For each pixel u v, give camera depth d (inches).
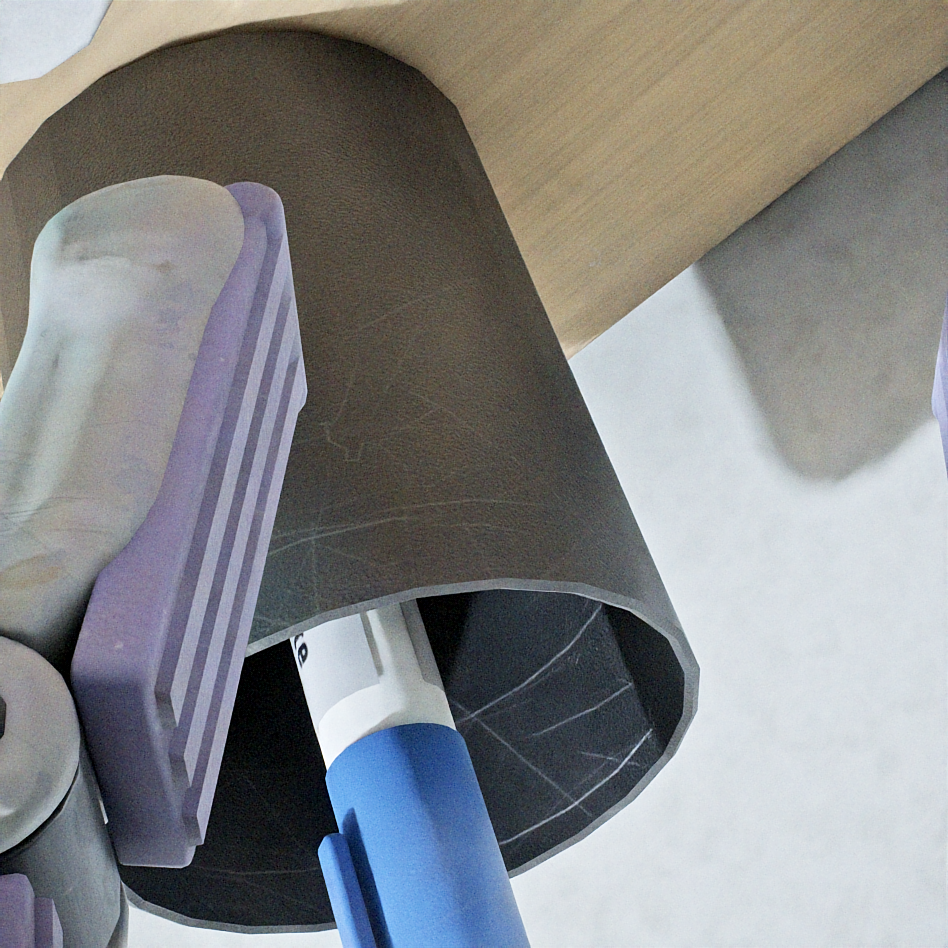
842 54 13.18
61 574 3.87
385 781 10.22
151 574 3.90
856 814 13.00
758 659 13.80
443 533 9.62
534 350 10.92
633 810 14.05
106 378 4.23
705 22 12.65
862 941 12.71
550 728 12.02
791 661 13.64
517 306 11.11
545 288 14.13
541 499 10.00
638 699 11.47
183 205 4.58
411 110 11.78
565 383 11.06
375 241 10.78
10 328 11.58
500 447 10.12
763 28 12.82
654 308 15.30
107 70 11.69
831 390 14.11
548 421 10.53
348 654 10.66
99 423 4.14
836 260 14.42
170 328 4.33
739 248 14.98
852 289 14.26
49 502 4.00
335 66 11.66
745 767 13.61
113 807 4.01
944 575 13.14
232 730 12.25
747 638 13.91
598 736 11.75
